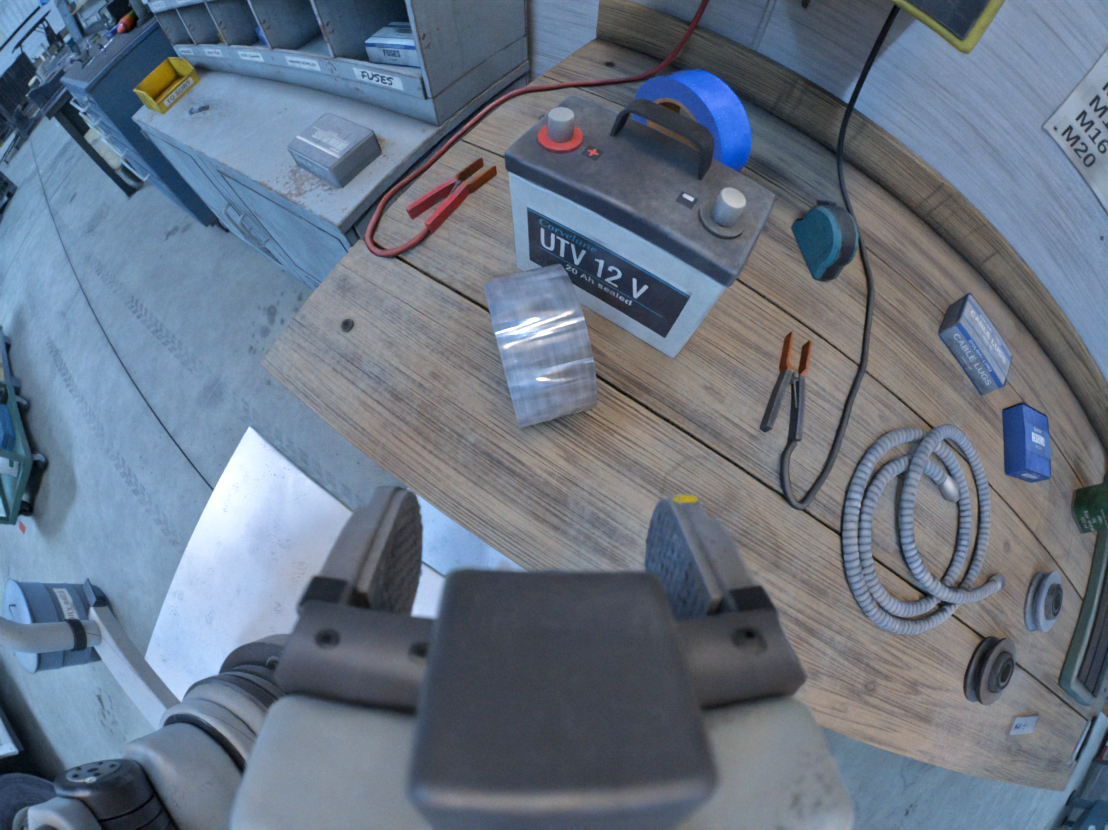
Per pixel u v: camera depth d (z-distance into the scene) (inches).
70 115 53.69
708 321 16.13
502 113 19.03
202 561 14.94
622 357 15.66
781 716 2.13
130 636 40.64
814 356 15.89
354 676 2.33
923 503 14.33
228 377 51.99
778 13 15.39
